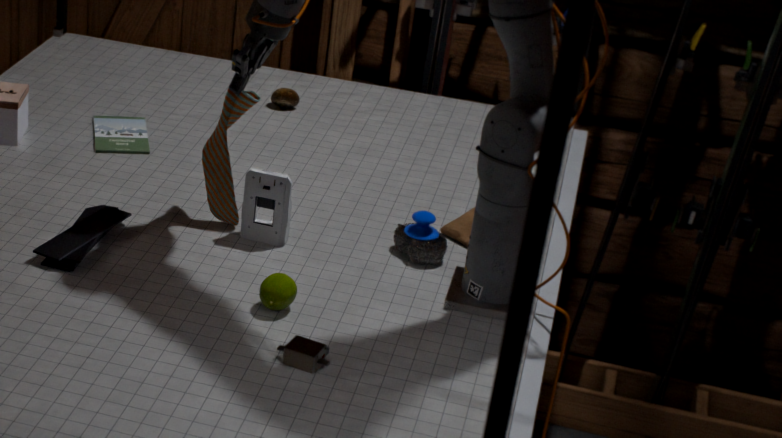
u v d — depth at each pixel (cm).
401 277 234.3
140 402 196.2
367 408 198.7
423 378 206.7
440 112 302.6
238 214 251.5
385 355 211.8
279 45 382.3
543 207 114.3
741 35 327.4
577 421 345.5
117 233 241.7
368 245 244.0
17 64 311.5
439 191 266.1
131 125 283.2
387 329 218.7
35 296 220.6
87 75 308.3
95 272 228.9
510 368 121.9
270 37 228.0
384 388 203.6
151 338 211.7
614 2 334.3
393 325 220.0
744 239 348.1
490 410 123.8
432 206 259.9
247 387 201.4
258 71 317.7
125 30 392.7
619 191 330.2
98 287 224.5
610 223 329.3
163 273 230.1
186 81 309.1
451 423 196.7
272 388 201.6
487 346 216.1
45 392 196.9
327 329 217.5
